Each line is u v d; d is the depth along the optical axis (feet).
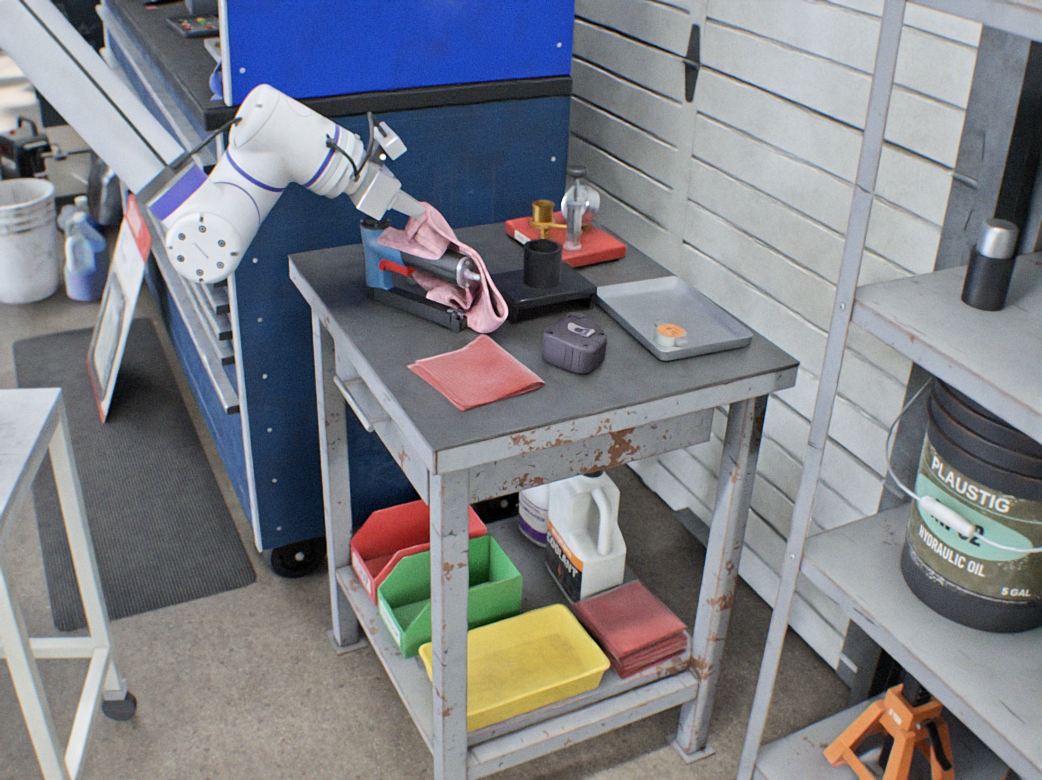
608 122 8.860
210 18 8.145
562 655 6.551
